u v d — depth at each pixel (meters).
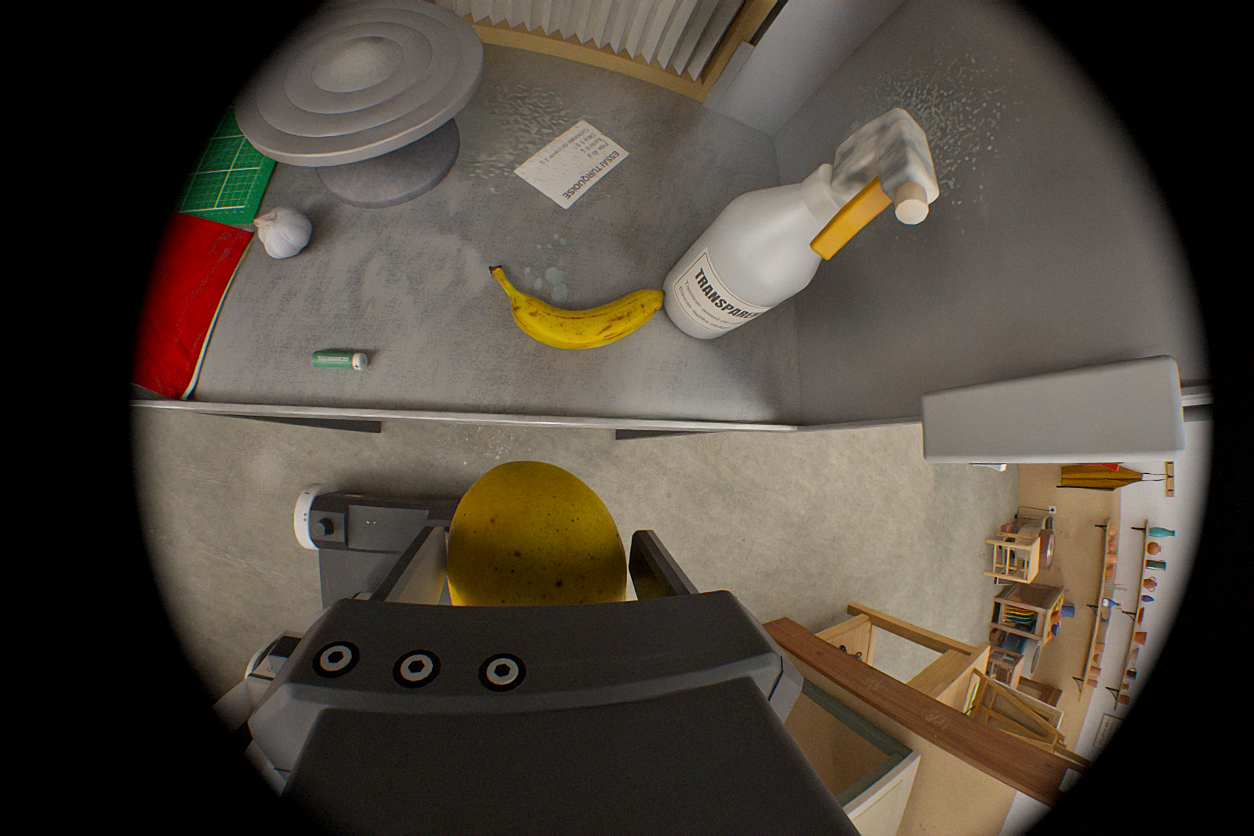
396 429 0.953
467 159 0.292
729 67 0.357
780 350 0.432
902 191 0.129
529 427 1.131
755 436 1.497
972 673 0.944
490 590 0.099
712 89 0.395
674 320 0.364
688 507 1.342
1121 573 1.895
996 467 0.190
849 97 0.328
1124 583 1.848
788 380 0.433
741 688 0.055
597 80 0.360
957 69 0.201
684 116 0.410
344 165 0.223
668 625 0.067
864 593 1.742
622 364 0.347
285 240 0.194
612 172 0.359
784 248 0.226
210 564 0.621
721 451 1.422
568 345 0.301
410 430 0.972
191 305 0.169
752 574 1.439
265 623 0.686
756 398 0.410
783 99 0.402
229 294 0.190
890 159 0.135
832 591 1.634
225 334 0.189
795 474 1.575
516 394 0.303
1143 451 0.095
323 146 0.152
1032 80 0.147
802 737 1.099
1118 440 0.107
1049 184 0.160
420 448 0.981
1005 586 2.816
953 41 0.194
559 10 0.288
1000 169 0.193
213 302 0.180
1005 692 0.794
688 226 0.393
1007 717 0.757
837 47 0.305
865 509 1.774
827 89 0.359
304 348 0.225
